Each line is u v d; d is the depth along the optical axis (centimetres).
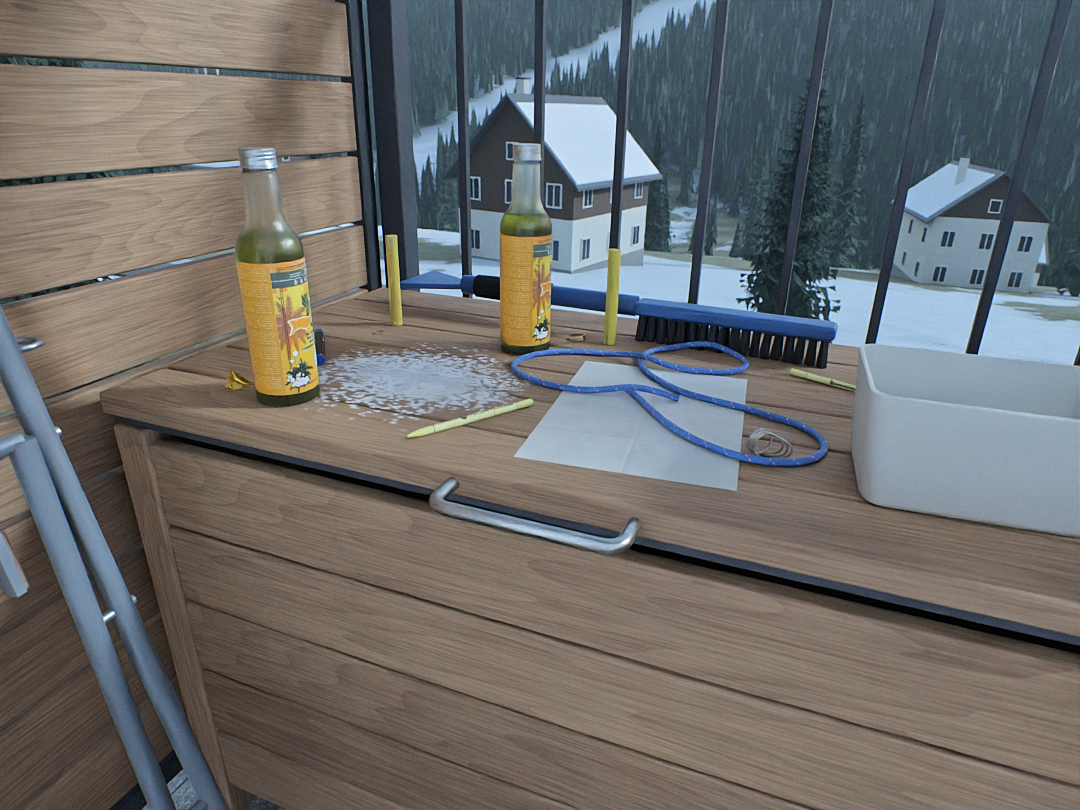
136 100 66.4
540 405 63.8
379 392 65.6
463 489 52.5
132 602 57.9
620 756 57.3
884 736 47.5
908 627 44.0
